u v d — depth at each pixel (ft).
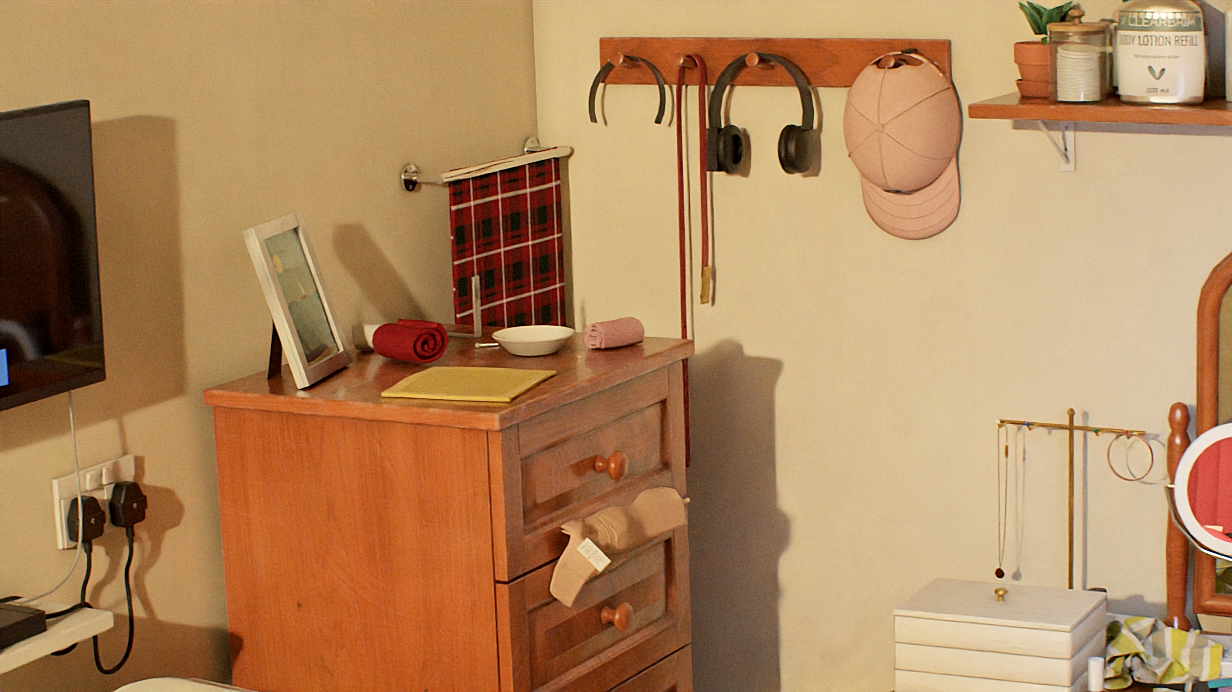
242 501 10.804
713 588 13.055
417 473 10.333
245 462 10.758
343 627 10.660
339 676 10.719
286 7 11.184
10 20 9.662
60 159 9.618
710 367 12.836
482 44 12.578
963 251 12.060
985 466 12.200
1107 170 11.635
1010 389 12.067
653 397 11.181
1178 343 11.614
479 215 12.280
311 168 11.424
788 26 12.292
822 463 12.625
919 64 11.941
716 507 12.962
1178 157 11.456
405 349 10.995
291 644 10.814
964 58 11.881
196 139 10.704
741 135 12.366
